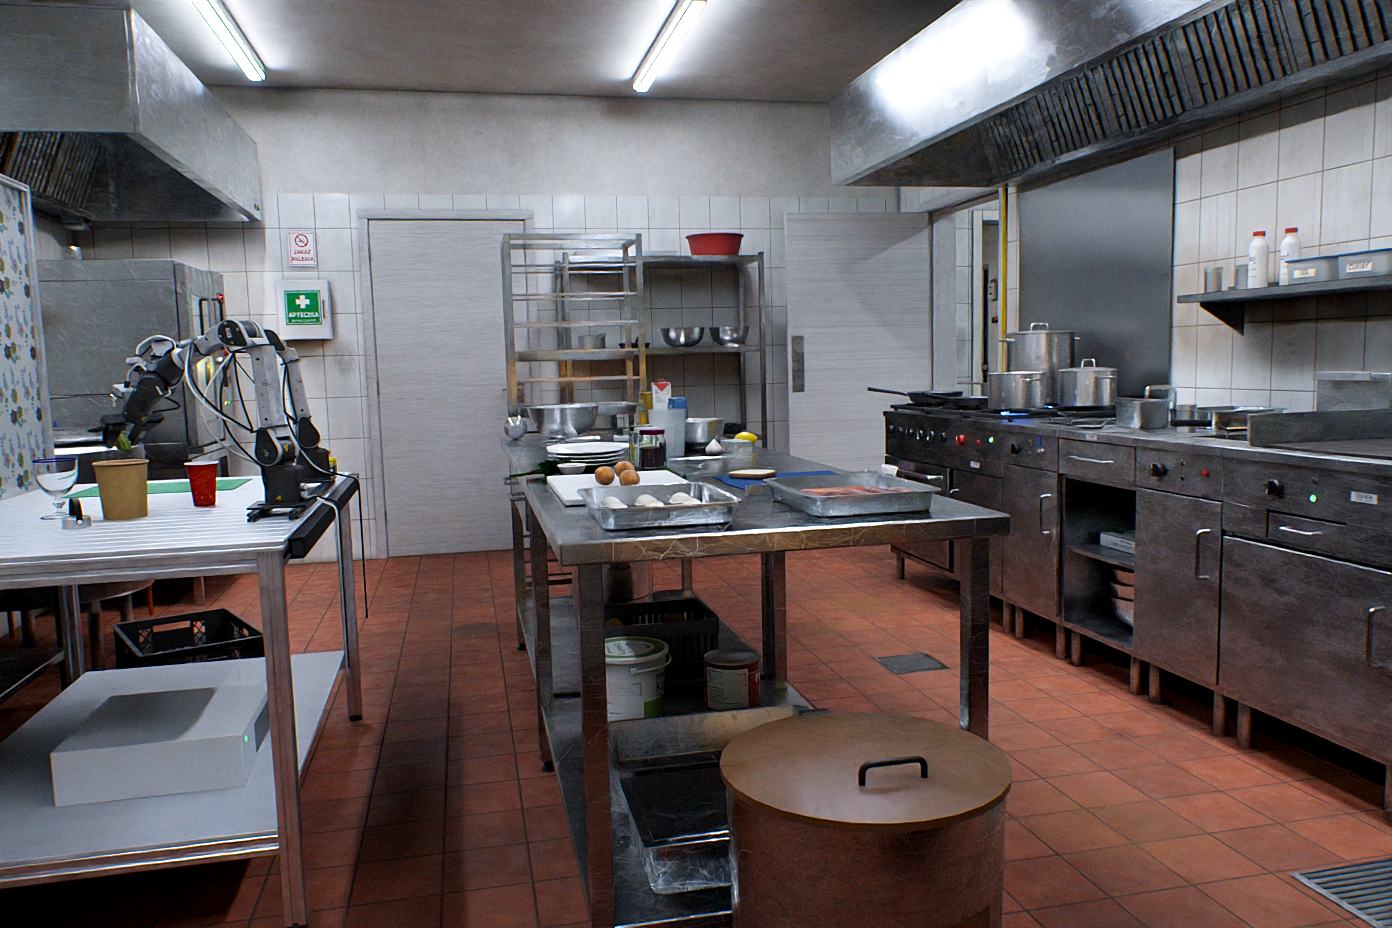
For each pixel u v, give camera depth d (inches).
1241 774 111.41
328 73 225.75
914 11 195.32
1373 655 98.94
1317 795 105.74
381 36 201.55
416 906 88.74
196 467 102.22
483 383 252.54
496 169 248.03
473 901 89.31
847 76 239.51
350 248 242.71
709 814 77.54
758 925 55.70
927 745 59.60
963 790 53.88
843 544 69.83
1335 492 102.33
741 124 259.73
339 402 245.67
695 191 258.94
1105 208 184.55
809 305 251.84
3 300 116.06
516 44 208.89
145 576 79.42
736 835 57.06
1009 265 218.62
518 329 253.05
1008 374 169.72
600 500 80.87
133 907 89.85
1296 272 134.37
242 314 239.09
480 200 247.96
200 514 97.30
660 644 111.77
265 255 238.87
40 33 140.74
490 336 251.77
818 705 137.10
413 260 246.11
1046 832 99.23
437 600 204.76
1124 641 140.10
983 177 210.34
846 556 238.38
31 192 191.41
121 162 224.70
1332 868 90.59
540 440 146.72
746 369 266.46
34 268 123.32
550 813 106.38
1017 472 161.19
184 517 95.56
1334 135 136.71
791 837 53.12
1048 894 87.91
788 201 264.36
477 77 232.03
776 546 68.80
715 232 243.32
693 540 67.52
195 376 201.80
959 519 71.52
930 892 52.18
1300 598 107.32
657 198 257.06
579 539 66.74
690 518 70.73
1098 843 96.74
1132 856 94.09
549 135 249.90
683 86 244.38
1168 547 127.21
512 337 167.62
